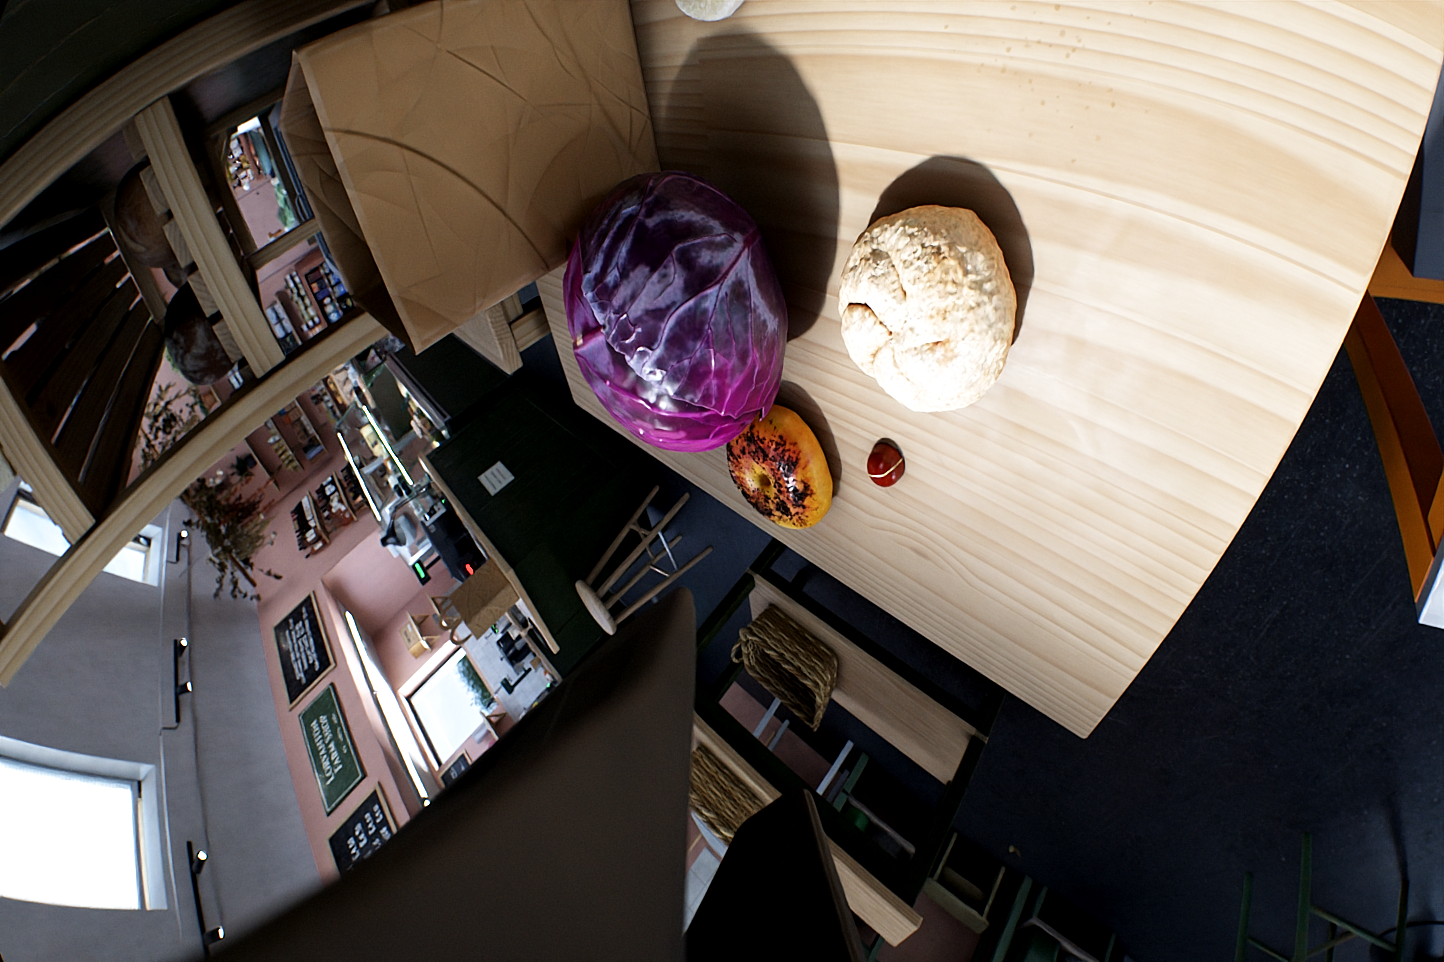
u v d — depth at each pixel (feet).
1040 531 1.016
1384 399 0.949
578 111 0.999
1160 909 5.368
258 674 12.340
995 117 0.686
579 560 8.246
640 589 13.560
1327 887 3.296
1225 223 0.542
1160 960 5.941
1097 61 0.555
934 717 4.702
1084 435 0.847
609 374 0.958
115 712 7.229
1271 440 0.618
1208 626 3.327
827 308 1.106
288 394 1.557
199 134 2.534
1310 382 0.543
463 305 0.936
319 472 19.322
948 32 0.661
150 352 2.380
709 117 1.037
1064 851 6.237
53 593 0.909
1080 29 0.548
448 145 0.817
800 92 0.873
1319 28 0.352
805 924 0.172
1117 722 4.461
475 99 0.826
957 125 0.730
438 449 9.279
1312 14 0.350
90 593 8.497
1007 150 0.700
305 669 12.756
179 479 1.280
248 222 14.274
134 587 10.211
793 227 1.051
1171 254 0.613
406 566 18.018
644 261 0.842
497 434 9.426
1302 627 2.752
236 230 3.049
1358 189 0.400
